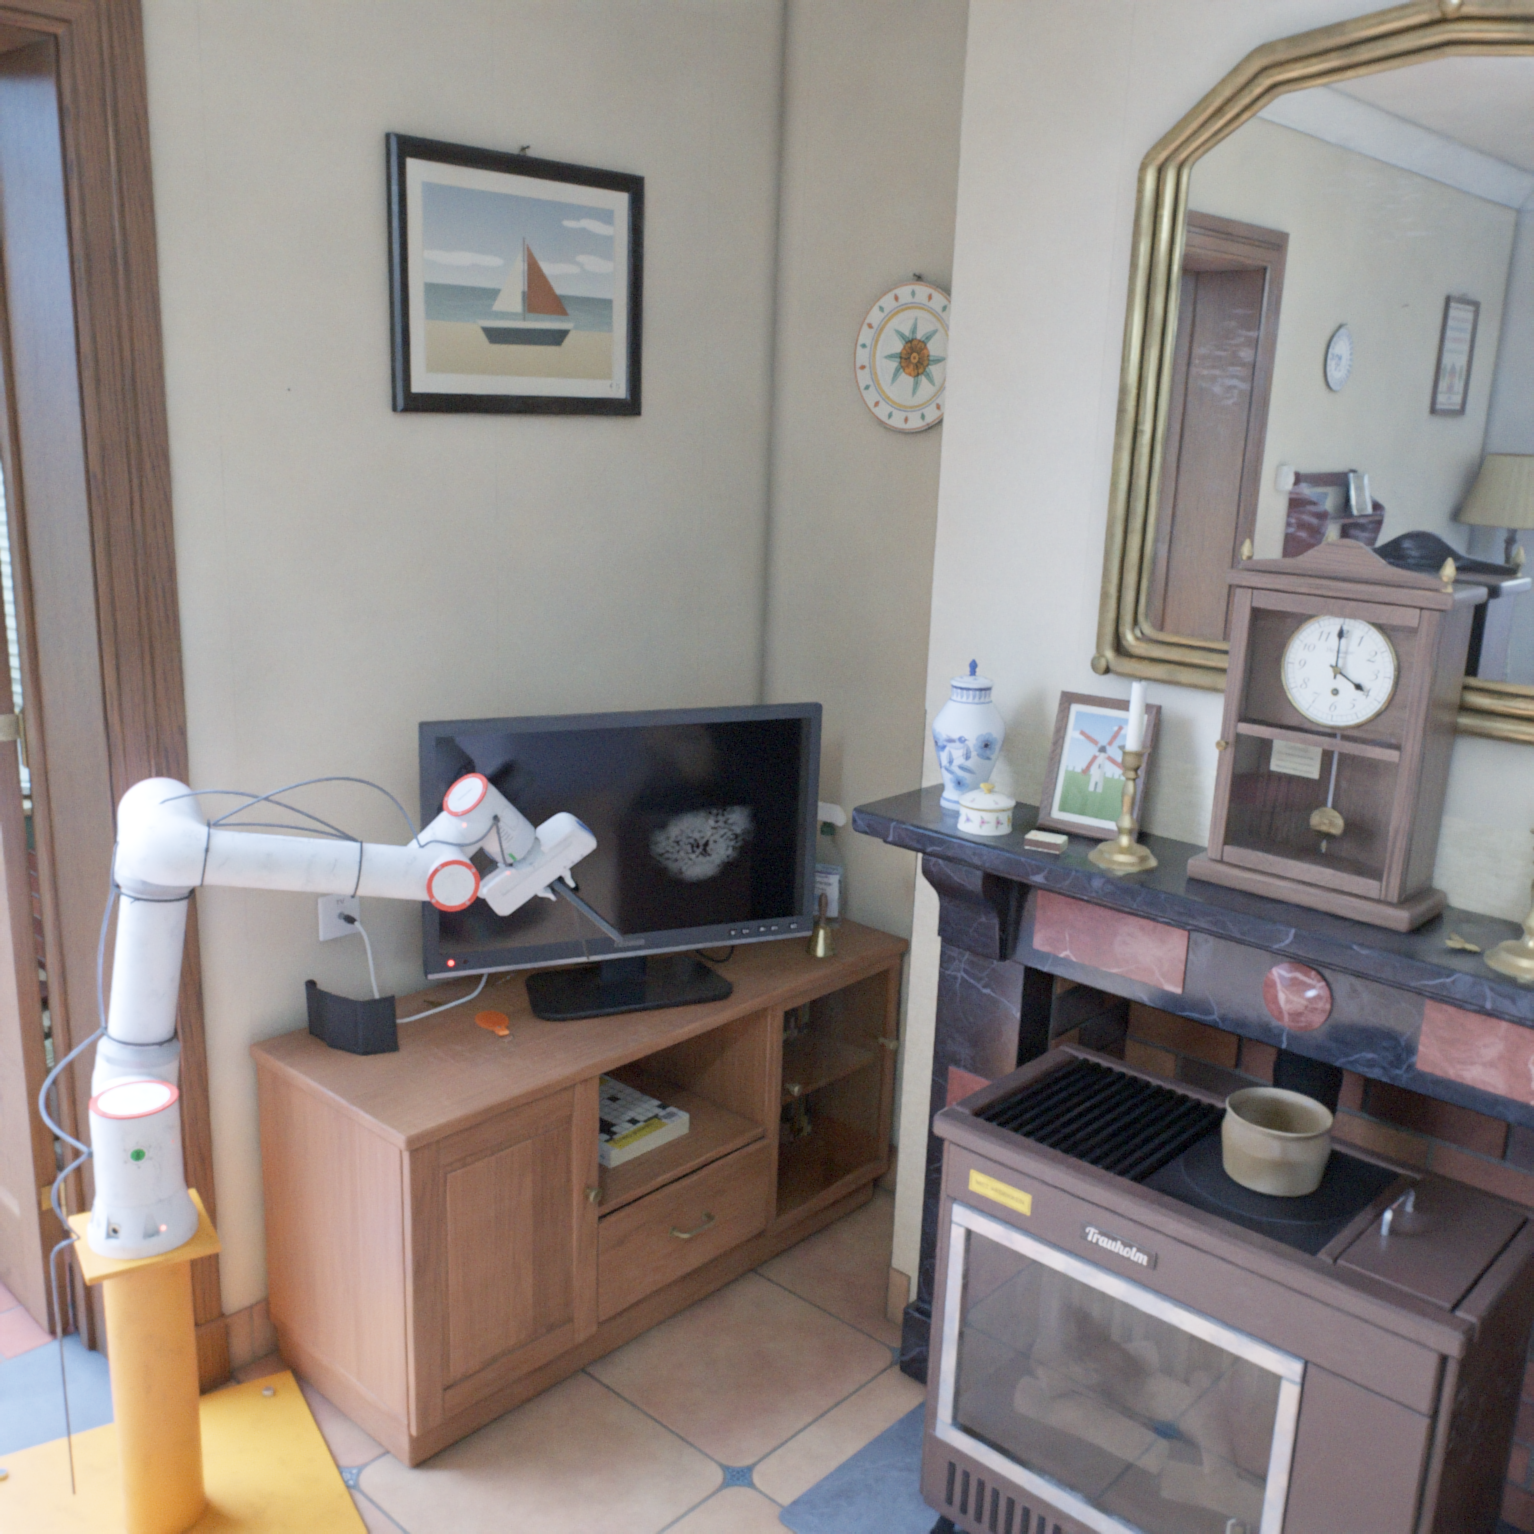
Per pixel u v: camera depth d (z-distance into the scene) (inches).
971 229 93.97
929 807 95.76
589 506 114.18
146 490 87.98
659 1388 104.95
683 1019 106.58
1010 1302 91.57
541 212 105.43
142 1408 86.71
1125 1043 108.35
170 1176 84.65
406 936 109.17
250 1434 98.13
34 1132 104.03
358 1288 96.18
